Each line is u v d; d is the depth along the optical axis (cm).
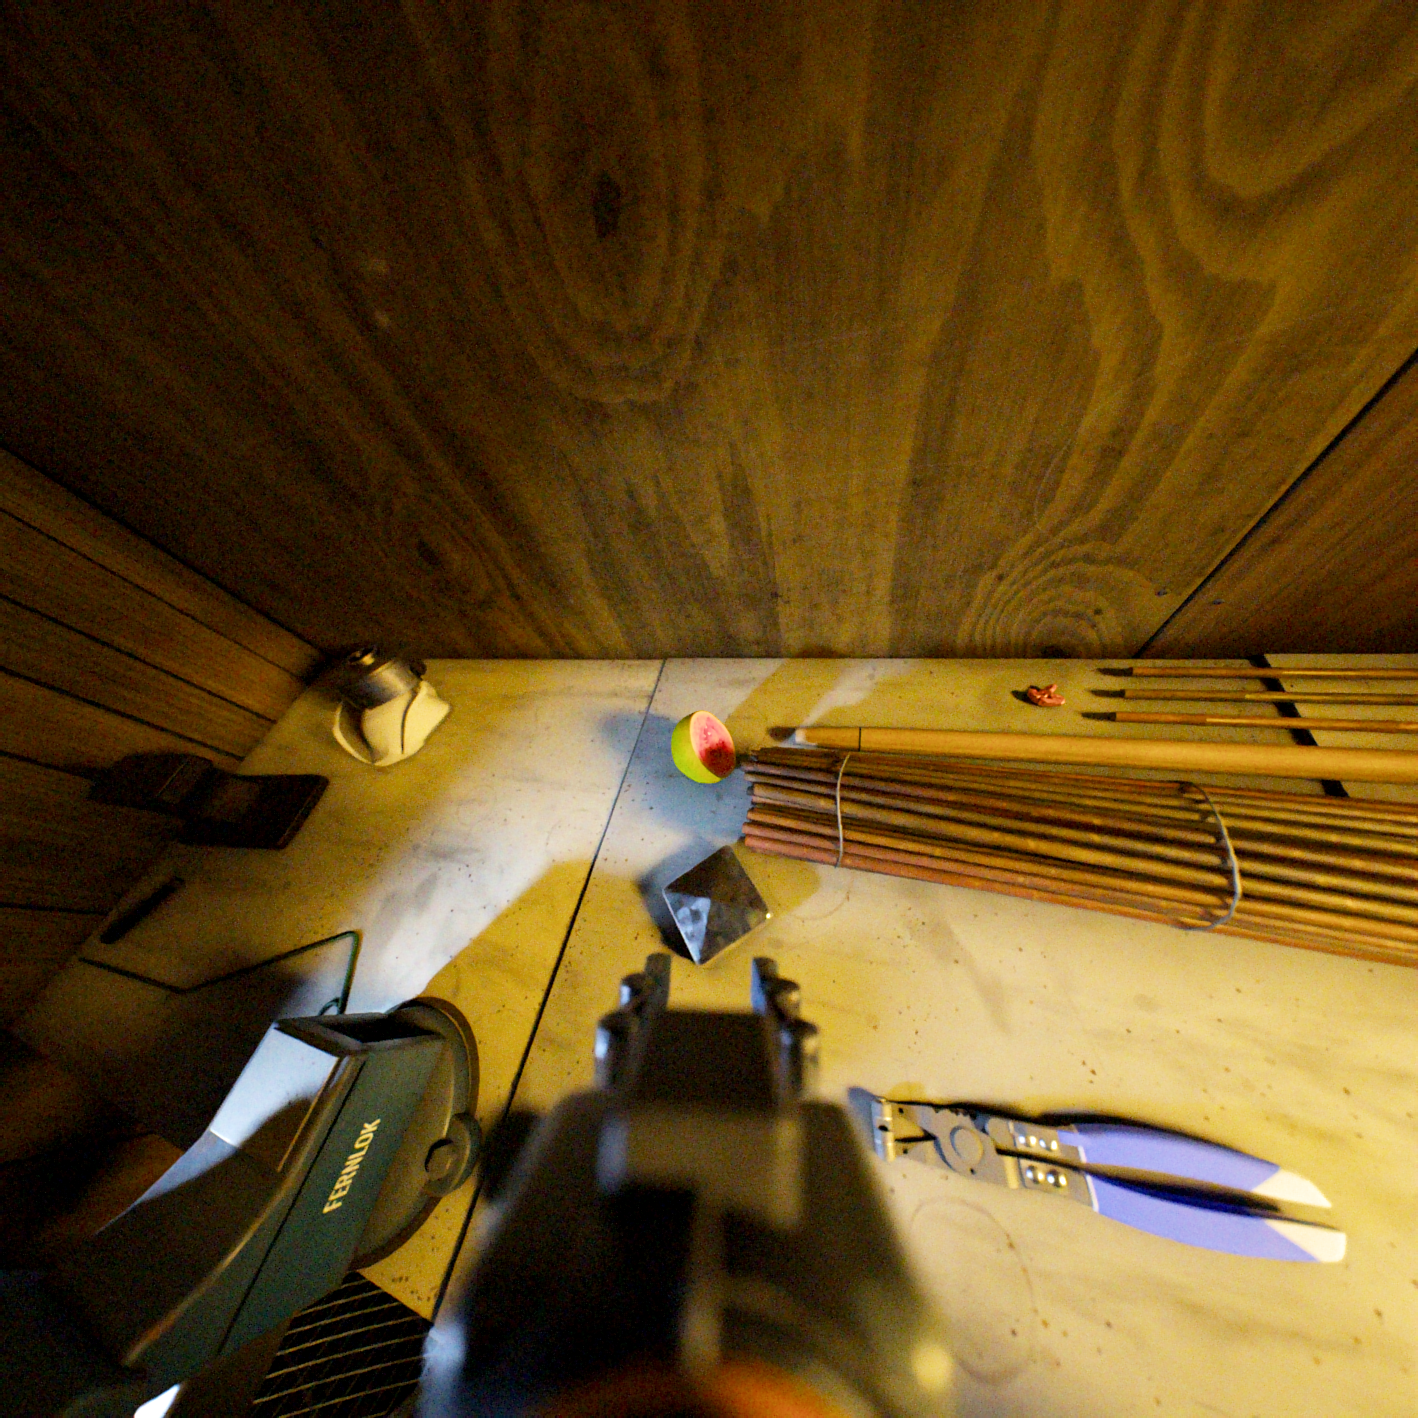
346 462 38.7
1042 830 25.2
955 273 21.2
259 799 54.4
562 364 28.3
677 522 37.0
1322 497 26.0
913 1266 6.6
